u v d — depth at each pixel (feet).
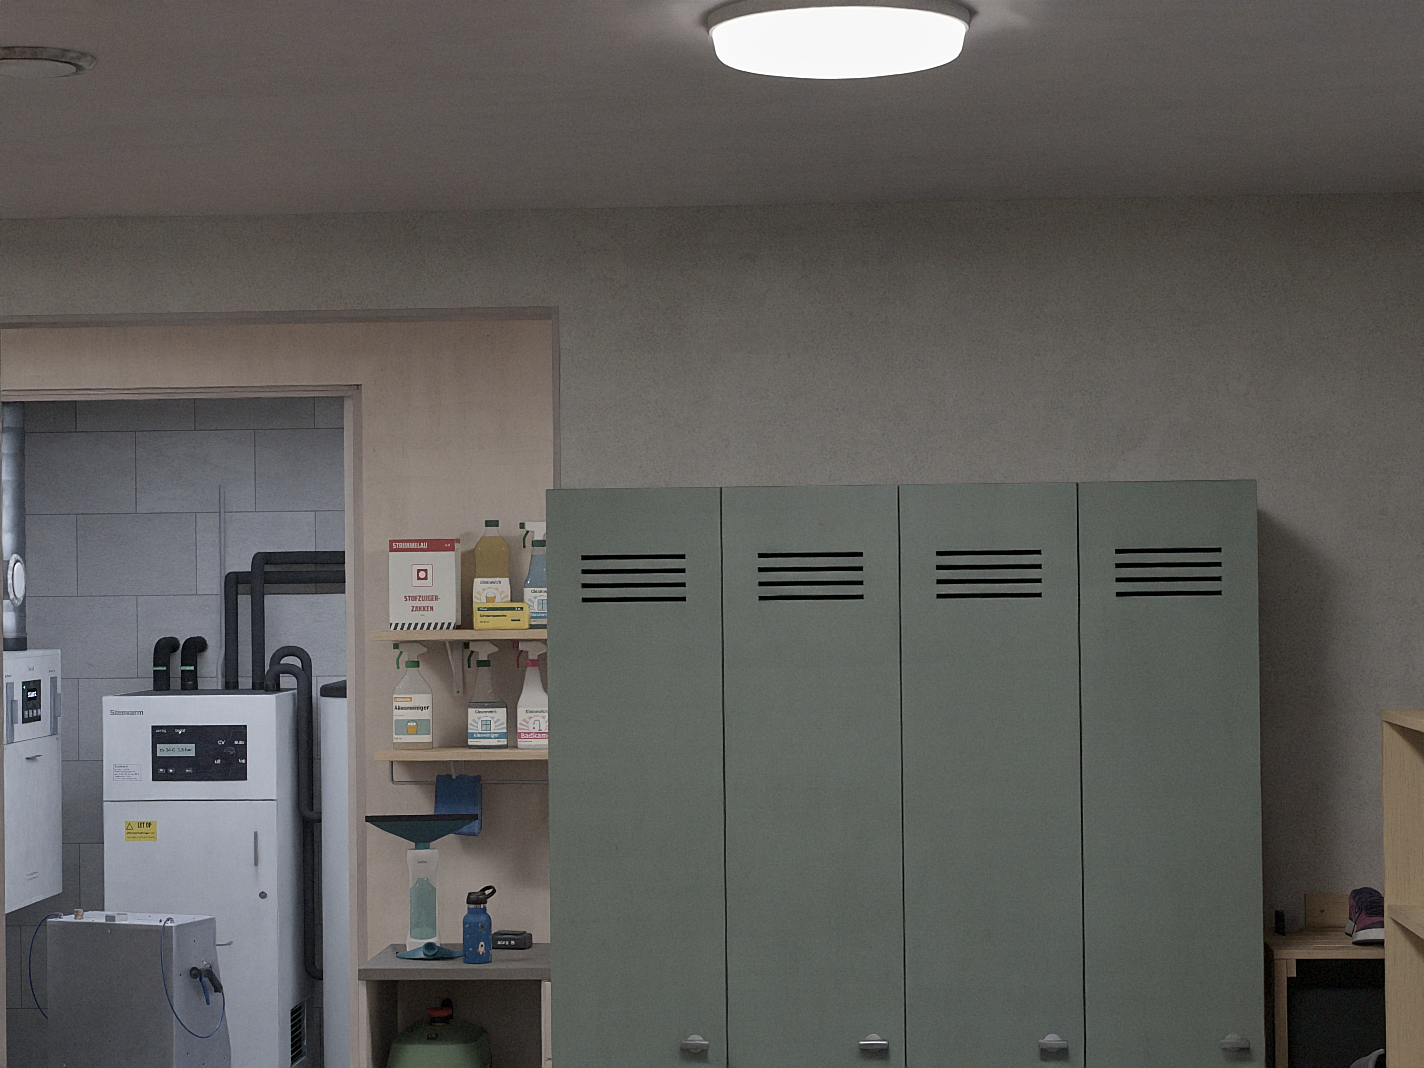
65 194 16.583
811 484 17.359
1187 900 15.823
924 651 15.929
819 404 17.363
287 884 32.698
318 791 34.326
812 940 15.943
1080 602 15.882
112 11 11.283
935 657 15.925
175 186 16.301
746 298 17.399
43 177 15.877
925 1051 15.896
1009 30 11.896
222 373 24.299
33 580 34.570
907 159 15.572
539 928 24.068
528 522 23.823
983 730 15.904
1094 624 15.876
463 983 24.099
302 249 17.566
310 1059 33.857
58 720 32.666
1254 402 17.208
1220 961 15.807
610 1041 16.001
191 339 24.319
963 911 15.895
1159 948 15.828
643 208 17.445
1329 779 17.148
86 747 34.501
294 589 34.379
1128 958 15.837
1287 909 17.151
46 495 34.577
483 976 22.574
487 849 24.104
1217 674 15.832
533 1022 24.059
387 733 24.169
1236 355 17.218
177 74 12.701
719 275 17.411
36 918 34.507
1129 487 15.876
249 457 34.436
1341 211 17.194
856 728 15.946
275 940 32.161
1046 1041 15.777
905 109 13.892
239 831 32.204
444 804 23.760
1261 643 17.184
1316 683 17.161
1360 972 17.120
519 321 24.155
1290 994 17.143
